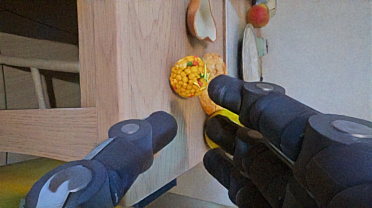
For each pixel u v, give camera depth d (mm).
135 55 163
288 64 735
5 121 289
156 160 185
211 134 104
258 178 76
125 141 82
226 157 112
